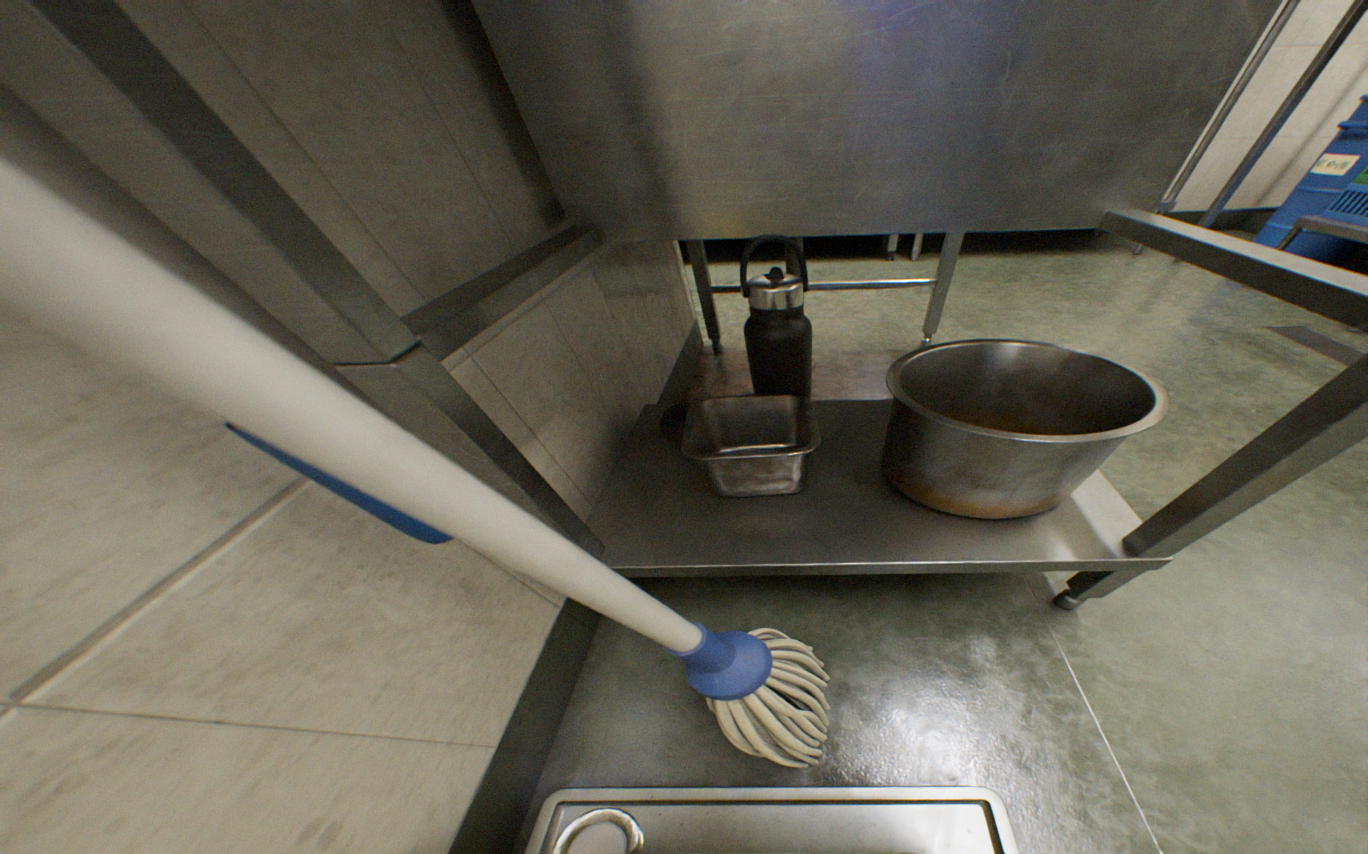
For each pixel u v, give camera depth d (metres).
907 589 0.642
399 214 0.321
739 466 0.482
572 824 0.410
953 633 0.586
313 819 0.256
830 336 1.355
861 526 0.504
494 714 0.405
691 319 1.180
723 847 0.395
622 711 0.521
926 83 0.399
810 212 0.490
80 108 0.148
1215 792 0.445
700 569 0.473
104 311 0.071
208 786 0.211
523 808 0.442
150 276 0.074
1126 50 0.381
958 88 0.402
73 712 0.173
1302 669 0.538
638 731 0.504
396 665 0.310
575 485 0.559
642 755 0.485
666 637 0.235
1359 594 0.615
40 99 0.146
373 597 0.294
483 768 0.390
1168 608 0.606
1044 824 0.429
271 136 0.243
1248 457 0.341
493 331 0.416
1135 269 1.795
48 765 0.167
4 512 0.159
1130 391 0.453
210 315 0.080
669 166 0.453
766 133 0.430
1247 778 0.454
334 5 0.279
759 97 0.407
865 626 0.598
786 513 0.524
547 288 0.507
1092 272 1.780
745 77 0.395
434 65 0.355
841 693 0.530
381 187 0.307
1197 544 0.691
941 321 1.424
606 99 0.408
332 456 0.101
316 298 0.207
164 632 0.198
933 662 0.557
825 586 0.649
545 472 0.494
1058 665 0.550
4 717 0.158
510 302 0.340
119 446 0.187
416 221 0.335
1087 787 0.452
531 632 0.462
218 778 0.215
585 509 0.583
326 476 0.211
